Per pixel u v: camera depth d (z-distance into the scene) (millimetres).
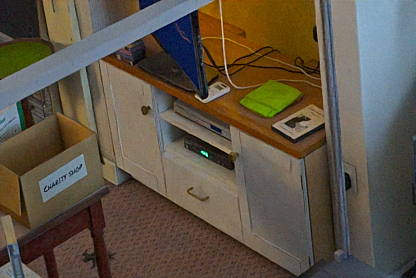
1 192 3487
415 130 4198
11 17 5212
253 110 4344
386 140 4098
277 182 4281
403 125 4143
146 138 4858
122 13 4933
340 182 2876
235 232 4595
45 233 3556
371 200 4124
